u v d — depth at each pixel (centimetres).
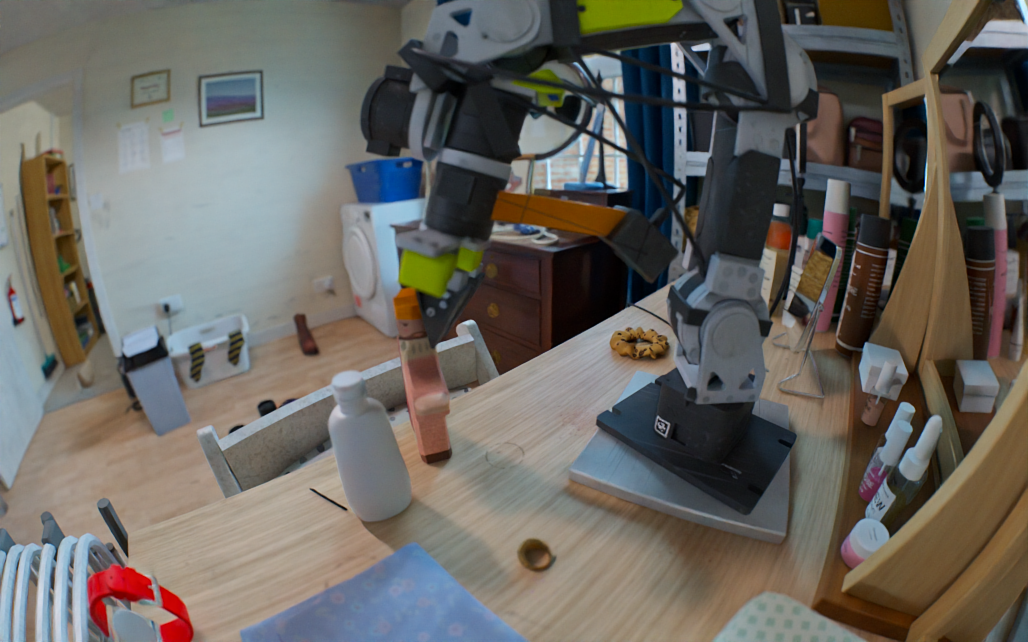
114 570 10.7
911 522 10.9
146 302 172.1
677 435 31.6
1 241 97.7
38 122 137.1
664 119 116.9
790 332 43.1
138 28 120.1
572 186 129.8
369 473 25.7
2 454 61.1
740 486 25.3
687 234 23.4
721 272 24.4
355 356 216.0
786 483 25.1
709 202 27.1
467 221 26.9
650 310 68.9
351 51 225.5
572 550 24.6
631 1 19.5
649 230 25.5
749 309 25.4
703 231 28.0
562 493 30.3
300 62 204.3
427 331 29.6
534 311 120.5
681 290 29.5
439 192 25.5
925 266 30.4
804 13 57.6
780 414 34.1
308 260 246.9
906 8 35.7
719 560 21.3
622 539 25.0
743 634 11.6
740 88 20.4
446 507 29.3
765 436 30.3
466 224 26.9
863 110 75.1
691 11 19.2
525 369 51.2
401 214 220.7
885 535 14.1
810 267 42.1
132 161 147.5
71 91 152.2
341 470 25.2
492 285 133.1
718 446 27.8
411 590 21.0
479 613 19.1
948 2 15.5
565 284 117.7
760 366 26.0
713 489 25.7
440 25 21.3
